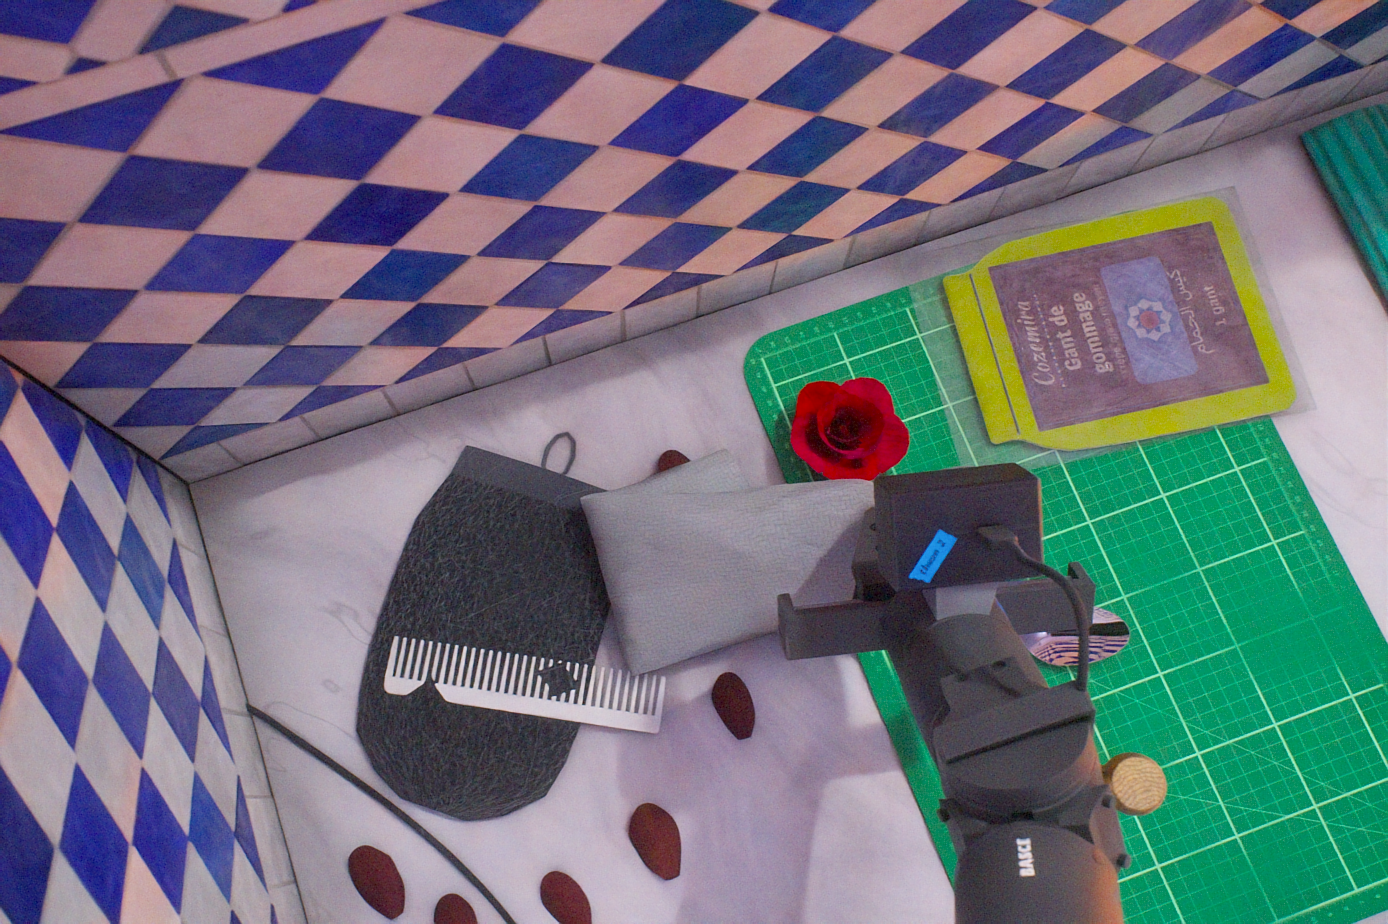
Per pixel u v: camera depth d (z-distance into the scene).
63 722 0.543
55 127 0.467
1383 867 0.787
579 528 0.832
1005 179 0.834
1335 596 0.829
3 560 0.539
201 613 0.786
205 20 0.441
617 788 0.801
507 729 0.802
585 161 0.626
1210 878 0.785
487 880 0.787
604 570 0.806
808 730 0.810
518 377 0.869
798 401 0.831
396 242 0.637
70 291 0.576
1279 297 0.884
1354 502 0.848
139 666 0.651
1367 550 0.840
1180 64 0.761
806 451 0.825
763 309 0.881
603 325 0.837
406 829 0.794
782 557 0.758
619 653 0.822
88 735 0.563
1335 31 0.792
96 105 0.464
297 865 0.789
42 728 0.520
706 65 0.578
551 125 0.581
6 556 0.543
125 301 0.601
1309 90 0.871
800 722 0.811
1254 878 0.786
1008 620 0.623
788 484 0.777
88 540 0.641
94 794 0.549
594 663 0.814
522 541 0.831
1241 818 0.794
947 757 0.516
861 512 0.740
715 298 0.861
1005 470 0.599
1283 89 0.855
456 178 0.597
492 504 0.838
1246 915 0.780
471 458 0.846
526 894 0.785
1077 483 0.848
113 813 0.562
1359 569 0.836
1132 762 0.664
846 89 0.645
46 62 0.434
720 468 0.831
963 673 0.560
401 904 0.777
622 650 0.822
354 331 0.717
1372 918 0.783
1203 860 0.788
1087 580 0.652
